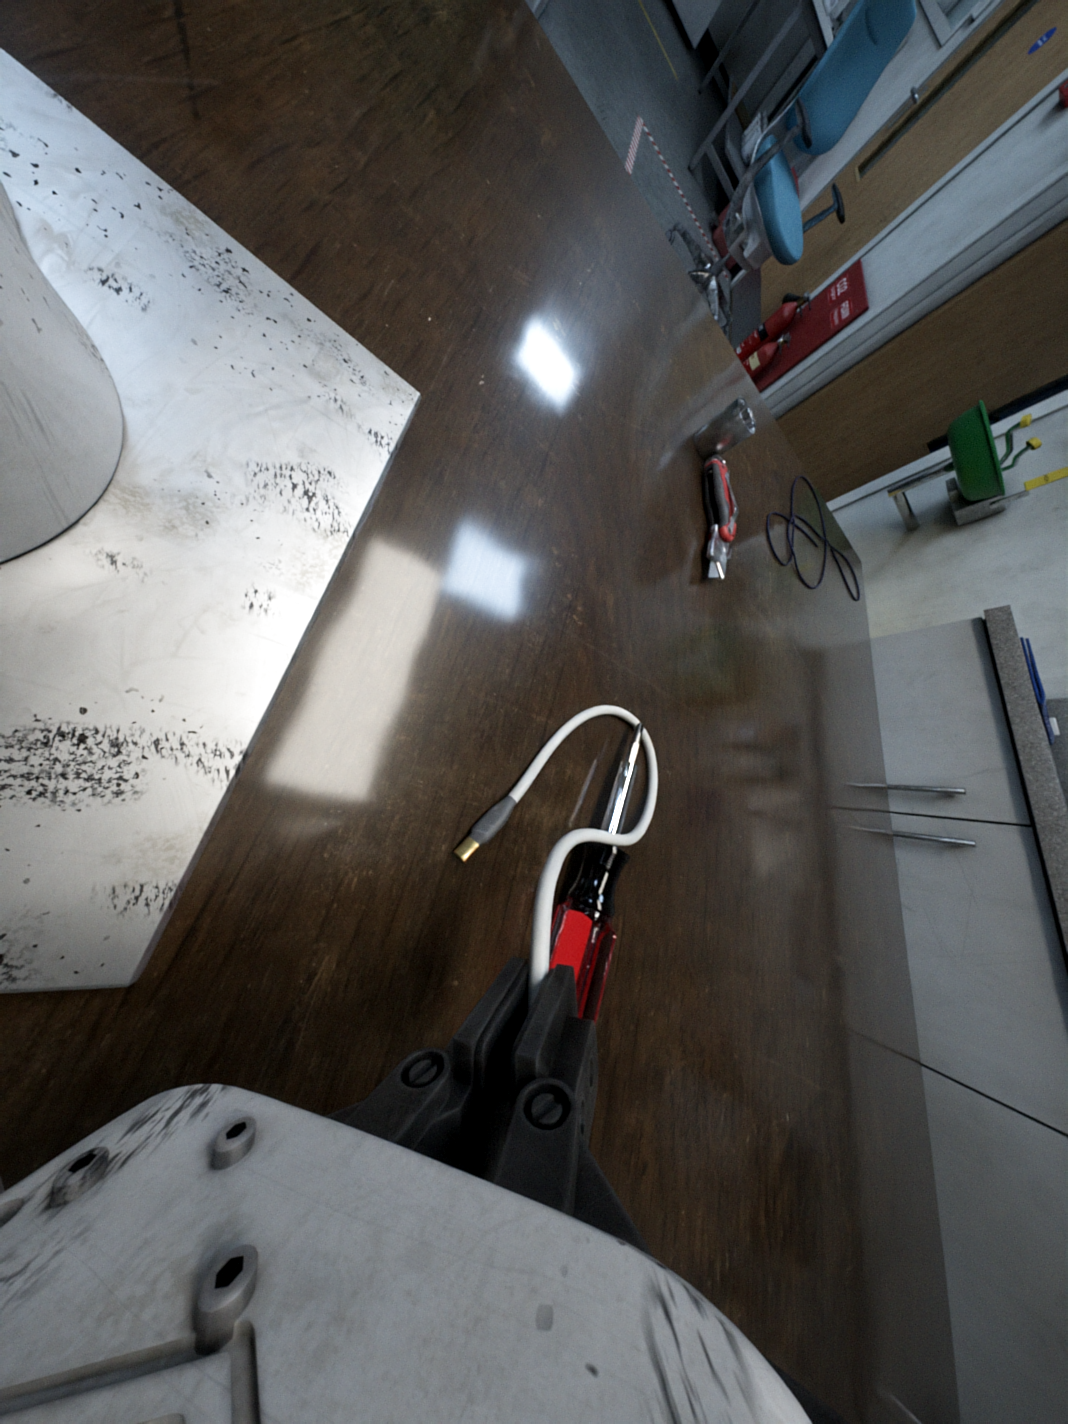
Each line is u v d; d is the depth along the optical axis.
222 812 0.128
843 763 0.528
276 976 0.130
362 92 0.211
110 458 0.115
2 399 0.086
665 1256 0.209
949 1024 0.597
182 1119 0.054
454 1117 0.073
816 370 1.995
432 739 0.176
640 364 0.356
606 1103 0.202
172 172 0.150
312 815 0.143
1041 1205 0.491
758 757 0.375
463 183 0.249
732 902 0.305
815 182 2.502
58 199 0.120
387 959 0.150
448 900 0.169
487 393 0.232
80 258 0.121
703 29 3.075
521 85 0.308
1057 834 0.568
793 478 0.603
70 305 0.118
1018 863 0.596
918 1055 0.515
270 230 0.169
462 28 0.274
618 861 0.198
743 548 0.437
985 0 1.857
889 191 1.972
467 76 0.269
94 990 0.106
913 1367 0.363
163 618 0.119
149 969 0.113
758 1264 0.254
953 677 0.729
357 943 0.145
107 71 0.142
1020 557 1.100
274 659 0.135
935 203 1.728
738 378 0.518
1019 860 0.596
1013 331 1.689
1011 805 0.621
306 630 0.143
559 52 1.844
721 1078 0.262
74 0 0.140
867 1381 0.311
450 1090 0.078
